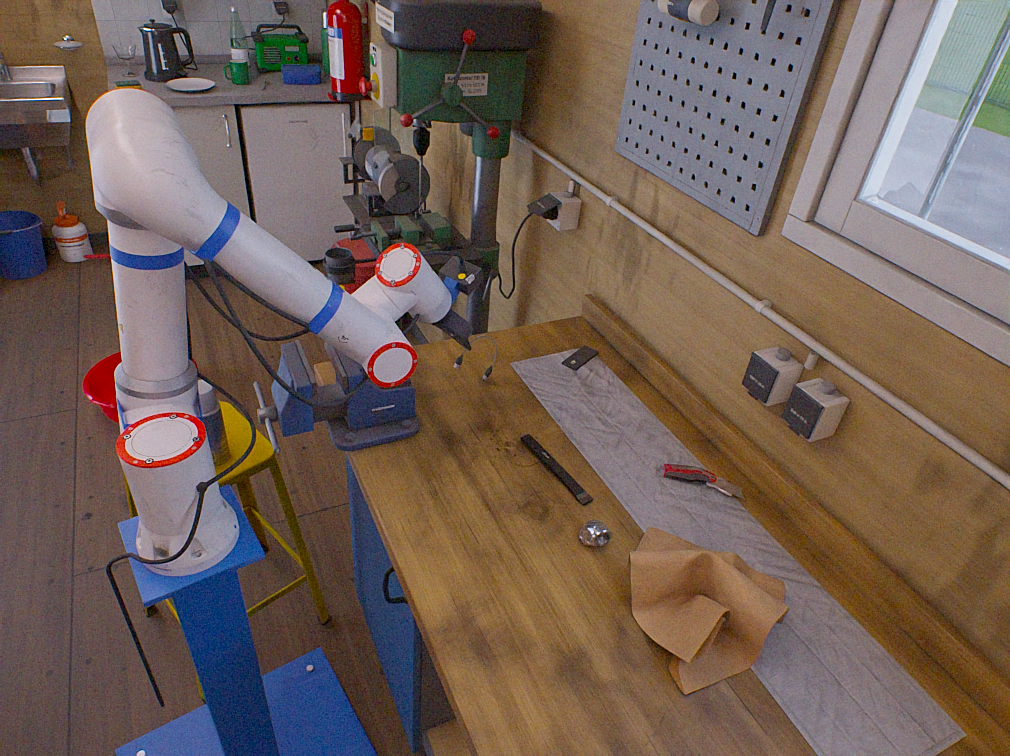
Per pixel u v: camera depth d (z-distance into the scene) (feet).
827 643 3.386
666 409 4.820
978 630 3.225
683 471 4.208
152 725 5.619
